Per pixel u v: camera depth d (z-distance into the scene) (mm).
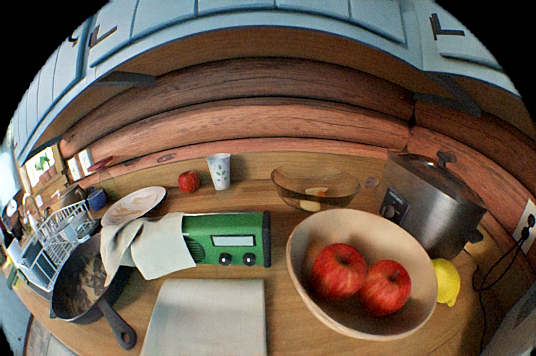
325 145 569
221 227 250
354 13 83
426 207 250
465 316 171
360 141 568
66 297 184
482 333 123
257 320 220
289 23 124
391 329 154
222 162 477
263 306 236
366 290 191
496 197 180
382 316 197
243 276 287
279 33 187
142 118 435
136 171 516
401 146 560
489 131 135
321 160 573
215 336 201
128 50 97
